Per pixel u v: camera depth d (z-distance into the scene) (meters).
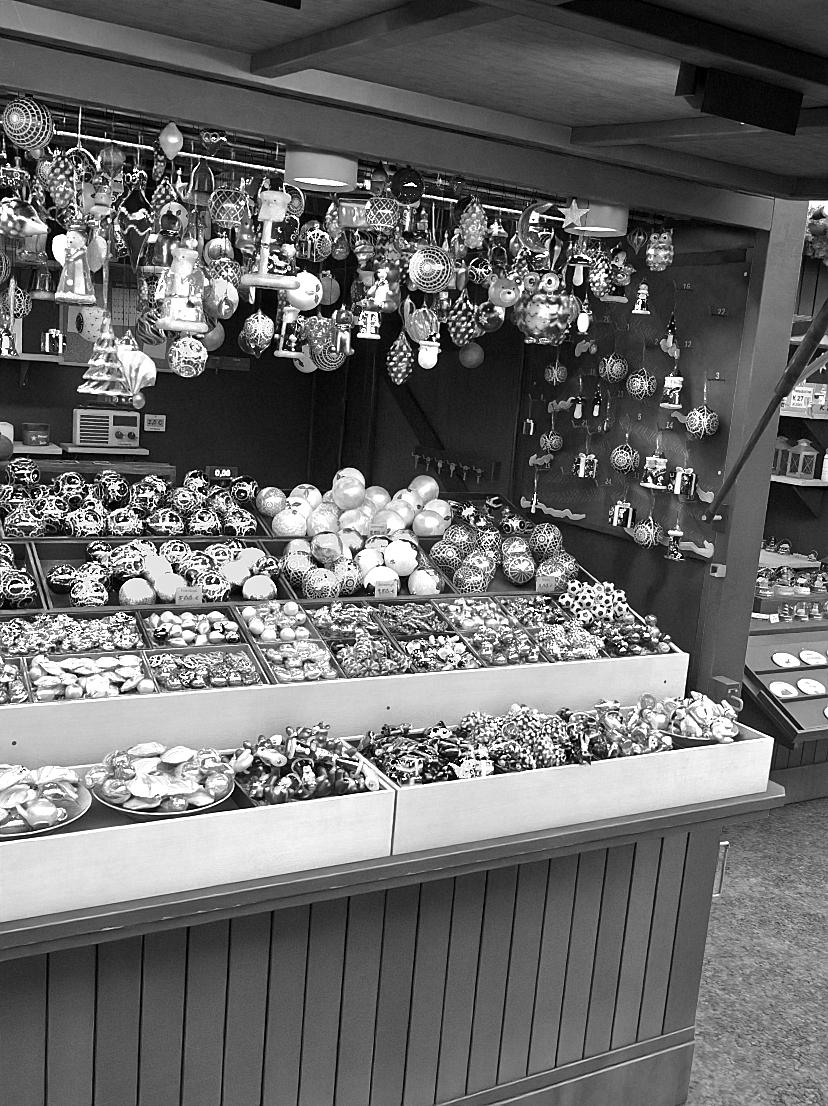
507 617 2.173
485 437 3.184
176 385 4.035
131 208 1.537
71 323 3.799
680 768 1.908
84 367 3.861
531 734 1.826
